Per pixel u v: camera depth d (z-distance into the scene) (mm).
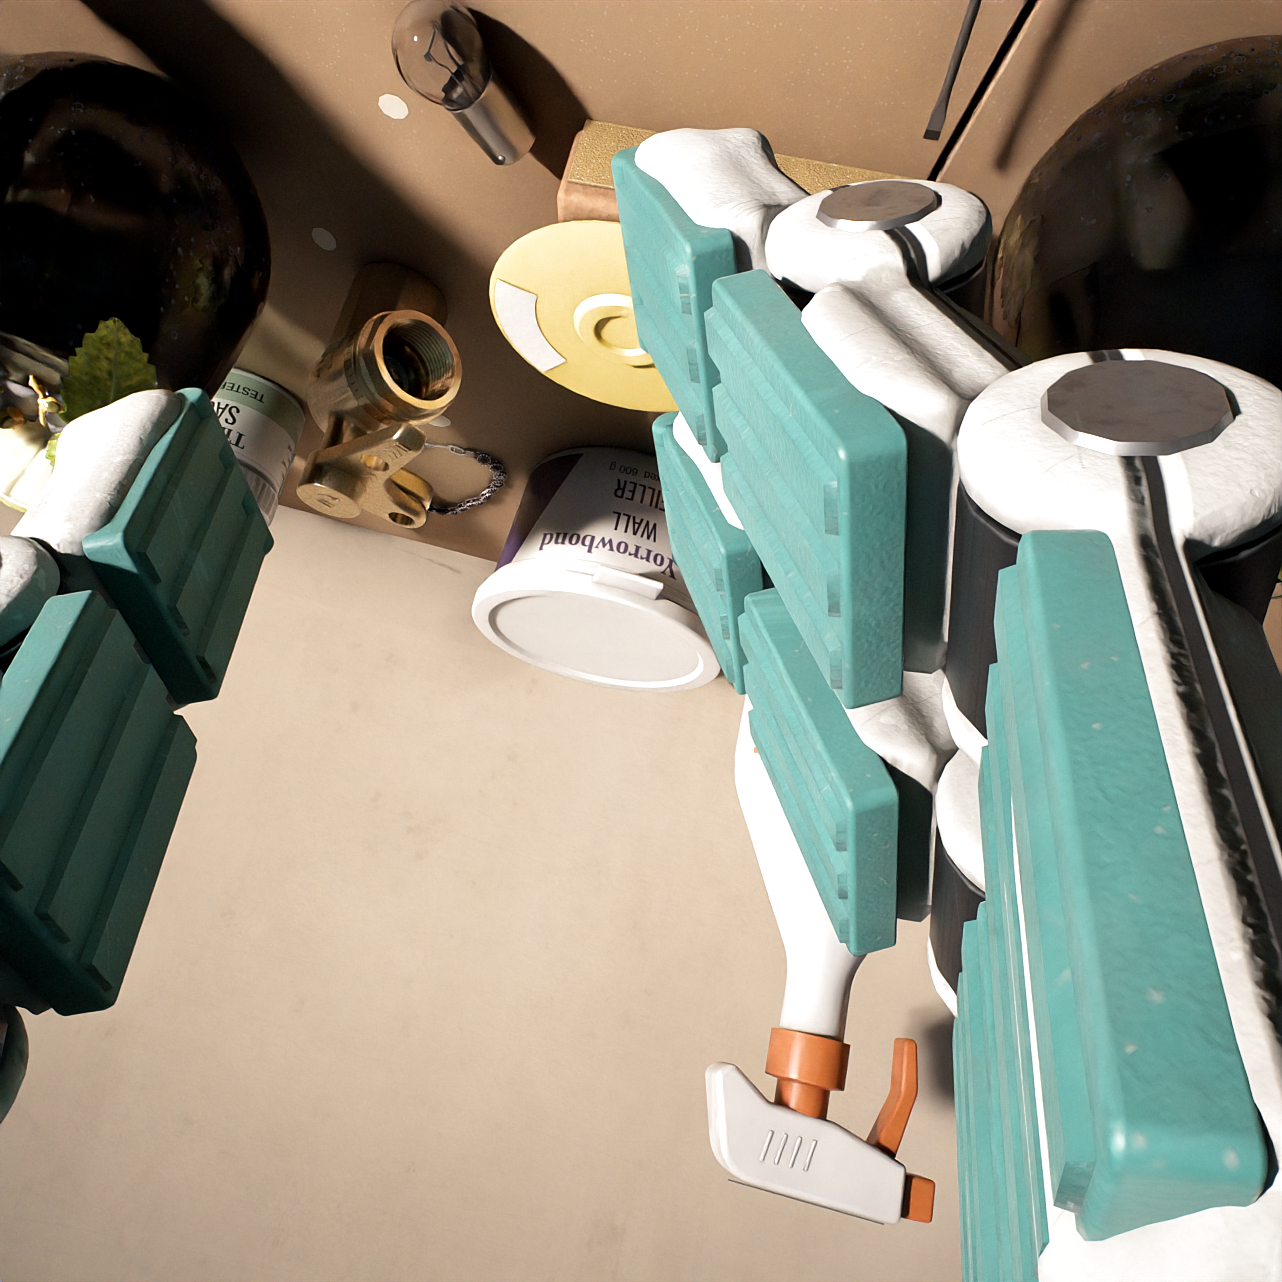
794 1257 513
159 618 85
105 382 259
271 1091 500
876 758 69
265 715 556
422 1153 502
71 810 68
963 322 60
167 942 514
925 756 68
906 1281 518
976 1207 51
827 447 51
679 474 102
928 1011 561
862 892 73
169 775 80
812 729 72
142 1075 494
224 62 291
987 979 56
